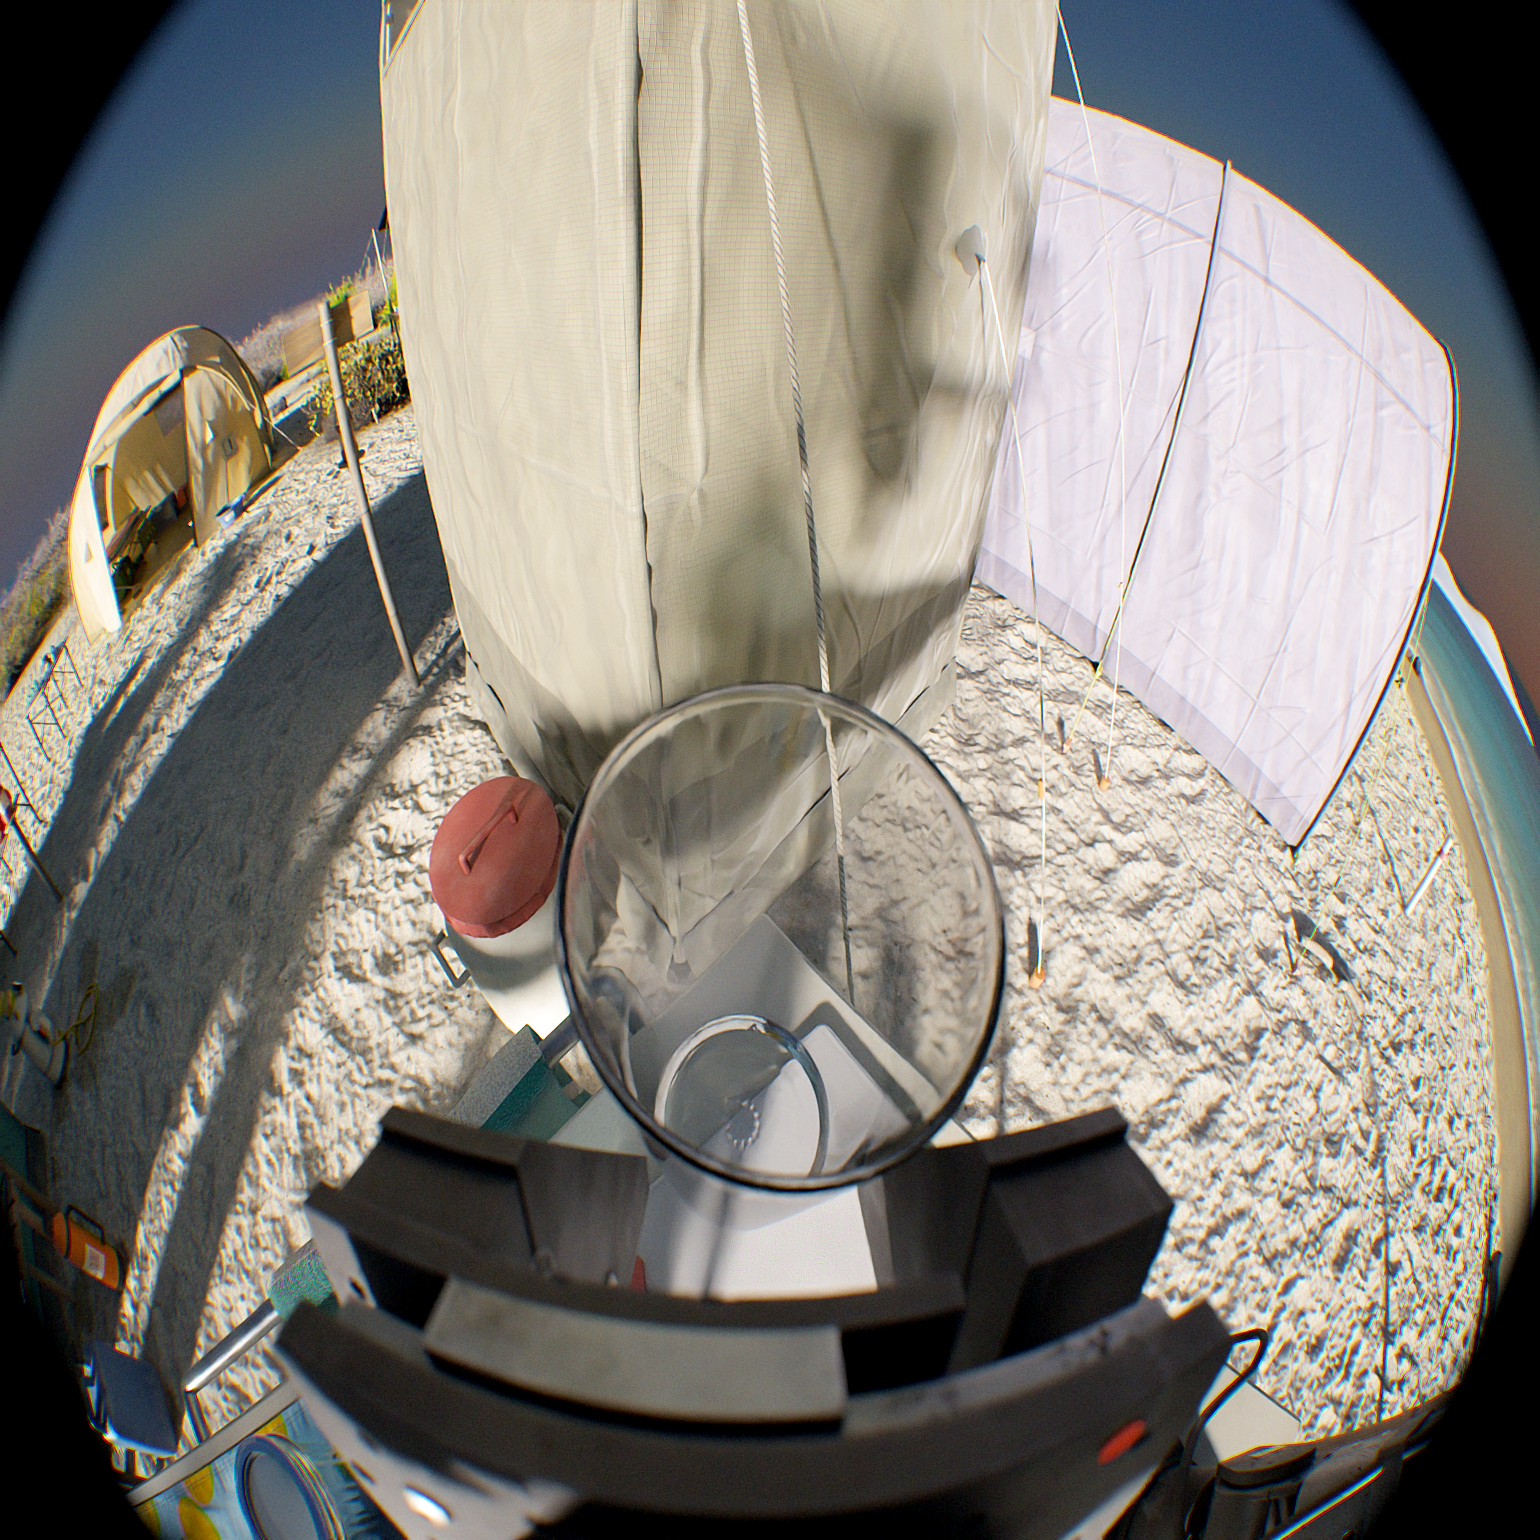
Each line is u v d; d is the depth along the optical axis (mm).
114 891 1017
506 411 665
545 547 753
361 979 1100
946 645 1585
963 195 566
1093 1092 1035
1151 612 1692
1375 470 767
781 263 267
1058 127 1221
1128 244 1210
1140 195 1106
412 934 1193
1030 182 803
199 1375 106
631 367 471
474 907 837
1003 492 1989
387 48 498
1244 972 1175
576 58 294
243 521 3056
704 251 451
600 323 458
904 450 799
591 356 490
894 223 549
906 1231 91
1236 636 1434
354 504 2809
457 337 688
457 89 421
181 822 1276
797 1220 260
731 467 617
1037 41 531
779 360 571
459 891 852
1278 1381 471
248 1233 651
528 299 526
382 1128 58
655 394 507
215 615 2152
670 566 641
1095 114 1144
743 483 636
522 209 442
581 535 668
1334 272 656
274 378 10338
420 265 734
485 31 327
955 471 1000
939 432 876
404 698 1690
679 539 628
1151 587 1654
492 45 343
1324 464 938
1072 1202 52
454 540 1192
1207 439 1273
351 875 1267
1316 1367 425
